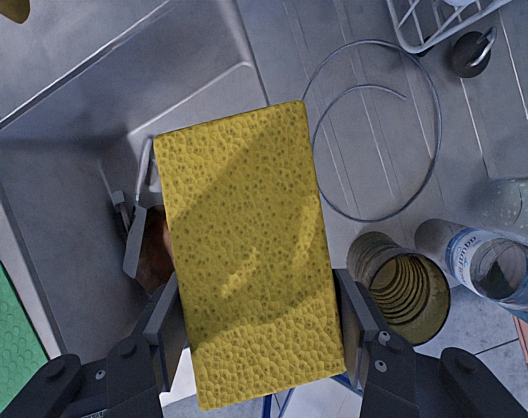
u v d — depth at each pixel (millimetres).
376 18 336
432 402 74
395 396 61
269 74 360
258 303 103
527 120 326
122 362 76
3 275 447
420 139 344
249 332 103
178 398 433
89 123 545
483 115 332
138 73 475
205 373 102
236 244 102
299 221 103
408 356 77
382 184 356
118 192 668
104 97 491
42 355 454
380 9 335
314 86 353
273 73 360
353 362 94
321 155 363
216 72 607
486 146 334
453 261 261
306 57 351
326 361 104
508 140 331
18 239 447
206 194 102
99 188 666
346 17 339
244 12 356
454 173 343
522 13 315
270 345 103
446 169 344
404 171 351
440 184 345
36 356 456
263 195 103
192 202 102
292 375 103
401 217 356
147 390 63
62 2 388
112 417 57
